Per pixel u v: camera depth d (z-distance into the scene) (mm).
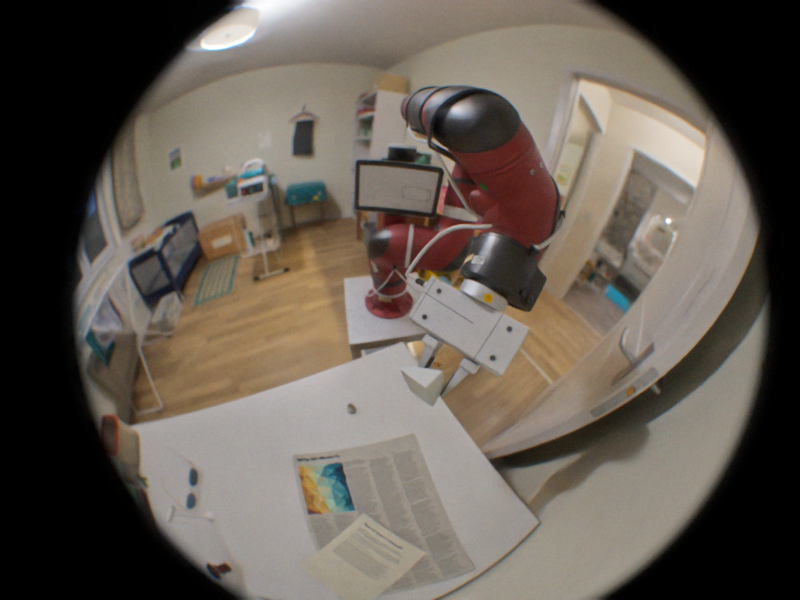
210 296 1402
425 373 212
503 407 1186
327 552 151
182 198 1233
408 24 576
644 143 716
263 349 1197
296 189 2006
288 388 395
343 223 2895
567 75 455
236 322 1292
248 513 153
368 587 101
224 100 809
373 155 1906
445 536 215
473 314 217
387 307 796
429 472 319
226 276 1653
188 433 206
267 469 247
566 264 2028
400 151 503
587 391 447
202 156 1126
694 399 111
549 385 1336
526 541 190
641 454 168
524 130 127
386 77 1291
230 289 1531
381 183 515
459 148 150
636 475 135
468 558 171
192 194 1327
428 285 245
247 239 1277
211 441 229
